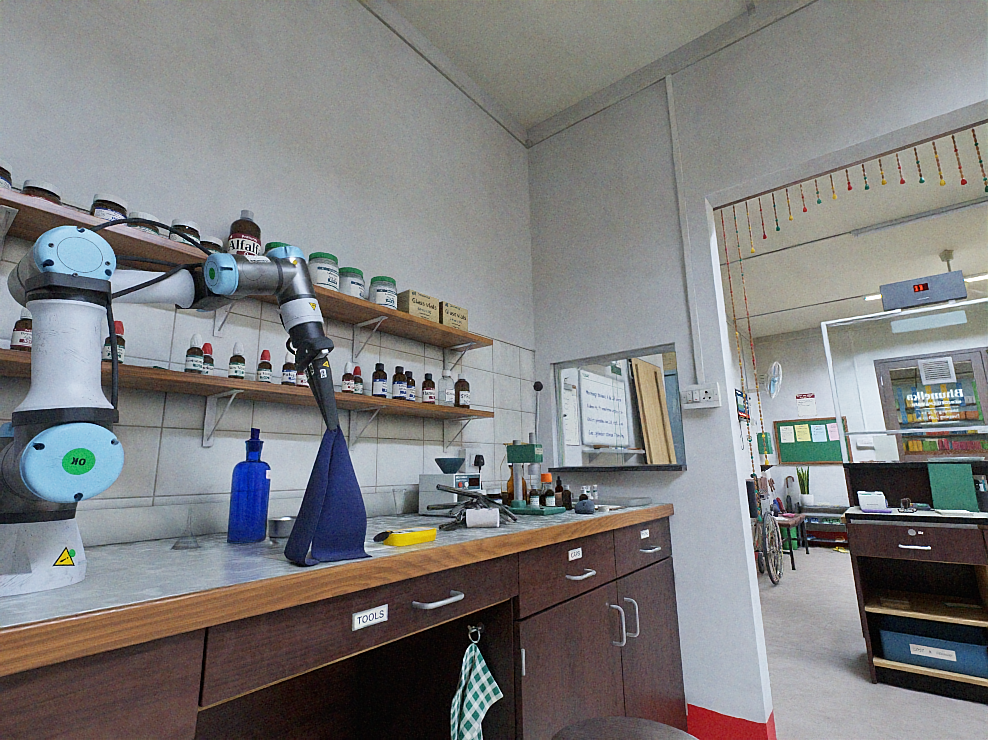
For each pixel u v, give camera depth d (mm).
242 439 1216
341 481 790
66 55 1042
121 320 1052
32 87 989
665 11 1924
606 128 2266
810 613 3295
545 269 2370
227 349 1218
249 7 1400
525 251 2401
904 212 3499
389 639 788
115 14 1127
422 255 1820
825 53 1727
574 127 2385
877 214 3521
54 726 475
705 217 1912
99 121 1072
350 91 1655
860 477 2766
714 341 1822
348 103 1641
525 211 2455
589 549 1330
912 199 3328
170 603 546
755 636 1605
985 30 1460
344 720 1303
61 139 1015
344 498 788
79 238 578
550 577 1167
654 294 1999
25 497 593
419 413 1590
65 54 1041
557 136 2444
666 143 2063
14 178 948
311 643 686
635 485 1933
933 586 2515
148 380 961
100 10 1104
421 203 1856
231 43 1341
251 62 1381
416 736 1187
